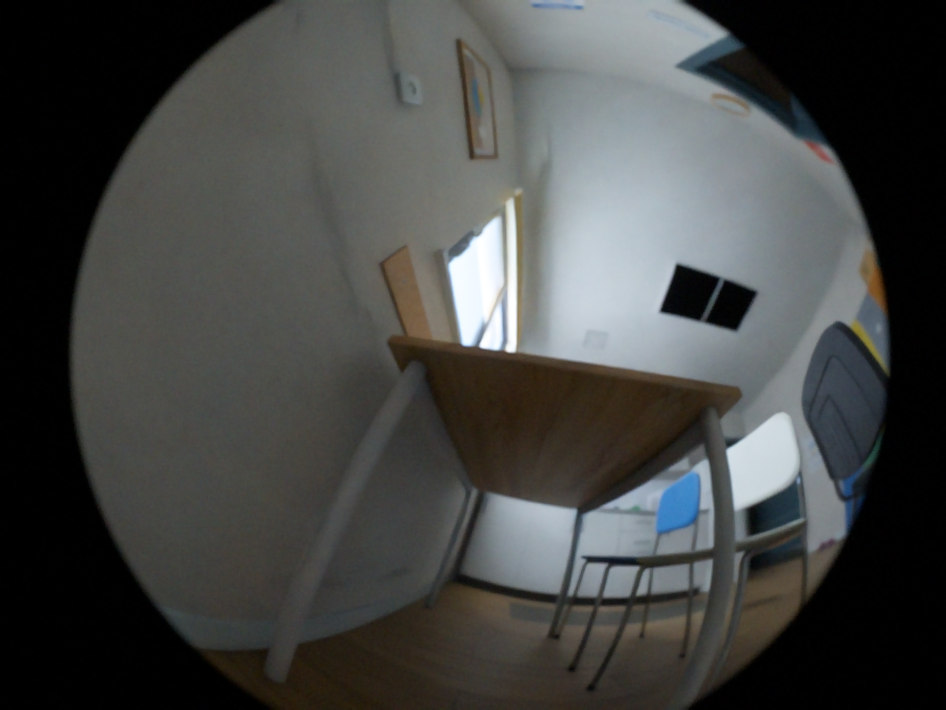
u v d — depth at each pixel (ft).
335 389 1.198
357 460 1.041
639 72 1.746
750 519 4.239
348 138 0.812
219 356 0.543
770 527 2.789
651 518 4.724
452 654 1.112
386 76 0.759
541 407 1.486
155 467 0.216
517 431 1.817
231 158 0.337
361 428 1.447
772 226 2.641
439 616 2.067
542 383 1.315
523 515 5.549
